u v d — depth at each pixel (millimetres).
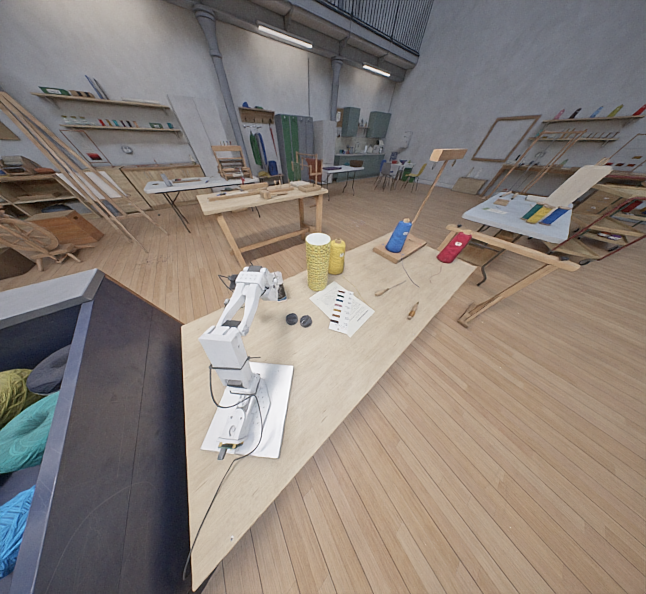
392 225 3054
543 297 1662
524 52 3563
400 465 782
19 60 2166
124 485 215
